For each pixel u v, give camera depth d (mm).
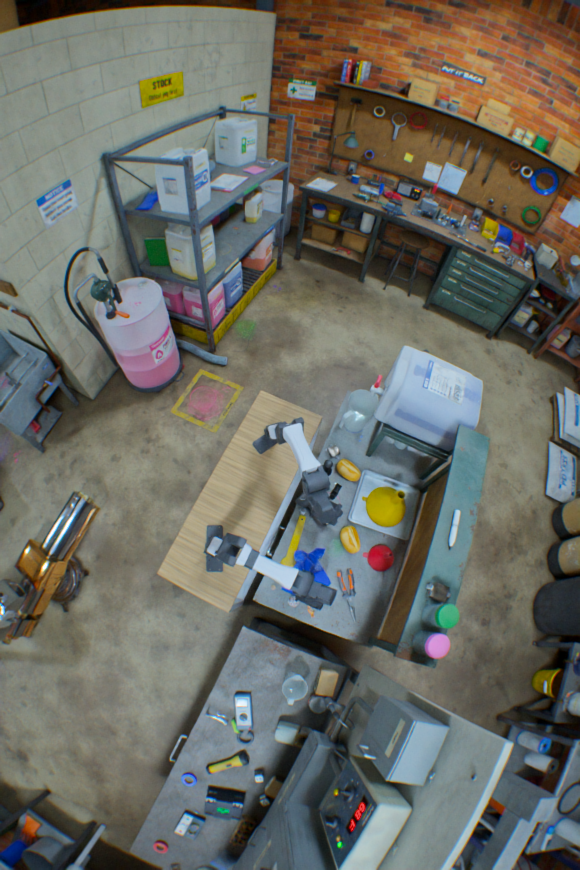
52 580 1642
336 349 2996
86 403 2499
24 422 1941
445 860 224
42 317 1694
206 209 1873
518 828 198
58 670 1573
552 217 2441
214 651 1818
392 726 524
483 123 1927
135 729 1490
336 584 1366
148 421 2489
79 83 991
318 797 663
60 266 1648
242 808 769
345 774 555
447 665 1874
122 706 1551
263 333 2999
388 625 1168
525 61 1385
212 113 2002
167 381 2489
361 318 3221
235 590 1282
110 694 1574
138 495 2222
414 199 2935
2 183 1000
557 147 1766
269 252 3118
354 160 2876
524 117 1815
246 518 1426
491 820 1020
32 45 615
